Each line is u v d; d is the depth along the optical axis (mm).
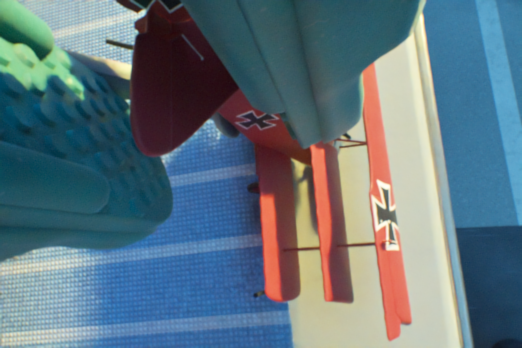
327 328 104
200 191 119
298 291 93
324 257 83
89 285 121
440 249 103
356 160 112
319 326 104
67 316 121
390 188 91
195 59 56
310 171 115
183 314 112
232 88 63
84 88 56
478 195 962
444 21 1082
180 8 51
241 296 109
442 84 1044
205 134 123
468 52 1048
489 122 995
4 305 127
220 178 119
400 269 86
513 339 858
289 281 90
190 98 54
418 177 107
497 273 904
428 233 104
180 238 118
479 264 916
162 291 115
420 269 102
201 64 57
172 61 52
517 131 975
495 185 959
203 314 111
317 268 108
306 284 108
